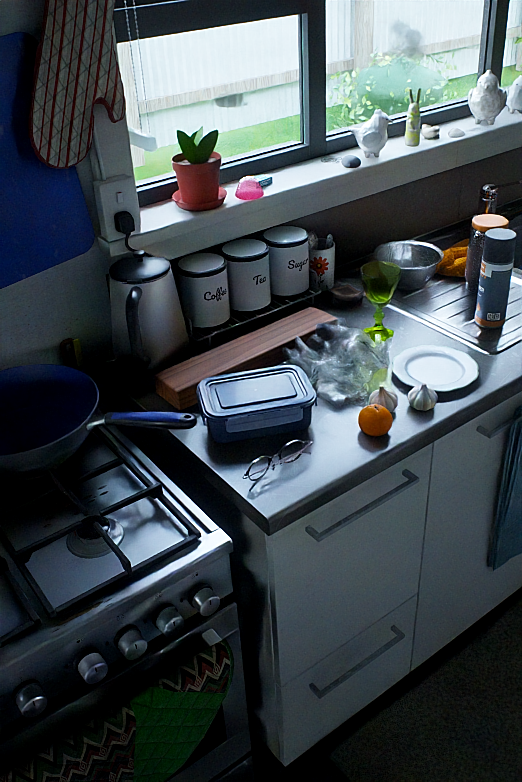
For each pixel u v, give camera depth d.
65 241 1.436
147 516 1.251
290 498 1.207
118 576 1.111
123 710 1.126
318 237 1.837
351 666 1.601
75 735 1.092
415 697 1.928
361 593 1.492
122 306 1.437
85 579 1.141
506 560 1.806
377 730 1.856
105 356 1.603
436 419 1.365
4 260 1.379
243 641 1.529
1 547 1.205
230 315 1.646
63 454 1.266
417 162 1.894
